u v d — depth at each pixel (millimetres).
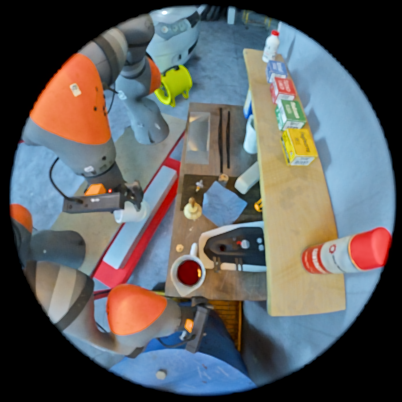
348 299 336
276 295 350
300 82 603
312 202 437
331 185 444
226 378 432
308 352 429
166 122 1106
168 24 1751
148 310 370
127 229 1306
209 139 977
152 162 1029
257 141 528
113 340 340
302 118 493
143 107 887
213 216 795
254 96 601
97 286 1416
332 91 424
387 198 265
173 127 1143
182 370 442
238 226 737
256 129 543
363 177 334
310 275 366
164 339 554
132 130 1131
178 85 2068
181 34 1933
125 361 432
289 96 549
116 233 881
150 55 2080
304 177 467
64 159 262
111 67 303
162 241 1589
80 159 265
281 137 508
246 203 821
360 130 336
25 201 1717
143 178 985
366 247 208
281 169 476
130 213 456
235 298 662
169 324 409
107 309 357
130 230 1304
